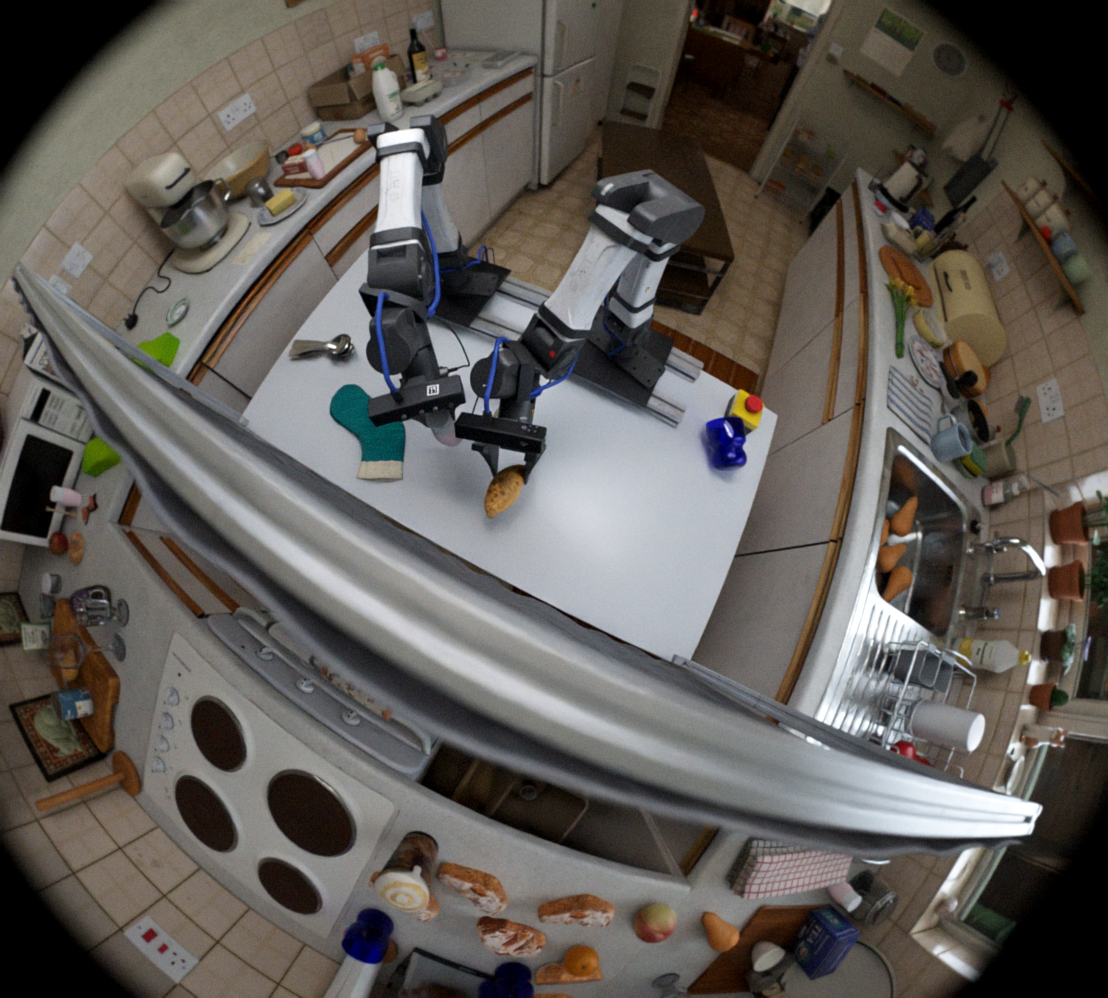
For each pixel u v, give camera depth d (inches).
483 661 3.00
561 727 2.75
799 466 38.45
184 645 20.81
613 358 29.02
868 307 30.84
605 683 2.83
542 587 27.76
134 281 26.08
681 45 51.72
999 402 25.86
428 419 23.66
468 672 2.82
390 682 3.18
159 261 28.08
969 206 26.27
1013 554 20.67
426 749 26.79
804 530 32.73
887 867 17.41
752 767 2.84
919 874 13.76
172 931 8.67
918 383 27.63
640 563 28.27
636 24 49.00
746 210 77.61
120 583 21.52
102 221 17.19
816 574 28.07
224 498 3.10
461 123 40.38
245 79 20.26
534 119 54.34
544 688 2.97
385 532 17.22
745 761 2.86
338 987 10.68
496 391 19.12
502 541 28.30
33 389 14.51
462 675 2.81
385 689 2.98
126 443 3.72
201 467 3.23
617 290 21.67
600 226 14.27
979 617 20.52
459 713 3.32
